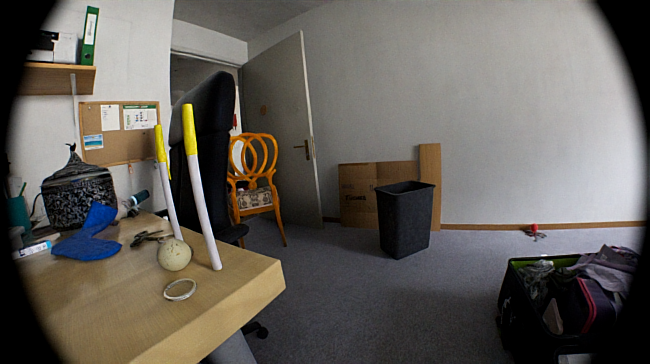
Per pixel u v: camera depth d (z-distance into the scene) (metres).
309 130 1.899
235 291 0.133
